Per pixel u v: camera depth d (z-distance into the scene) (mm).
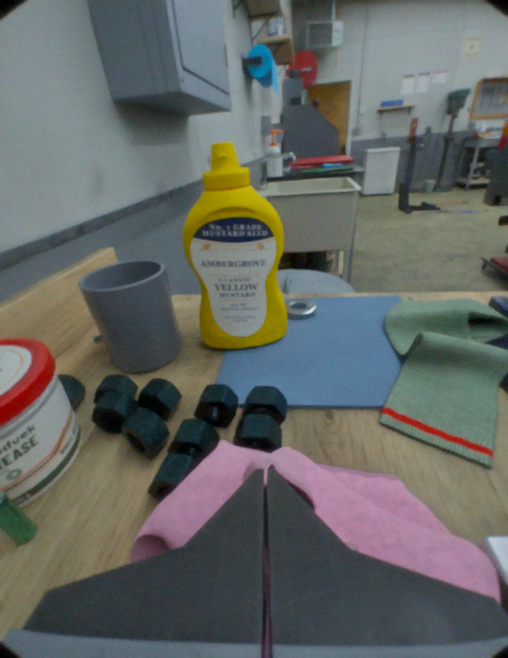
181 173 724
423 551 138
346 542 119
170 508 152
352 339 322
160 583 52
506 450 202
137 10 400
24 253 321
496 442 208
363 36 5361
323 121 3130
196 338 357
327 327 346
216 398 226
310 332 340
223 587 51
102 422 239
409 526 151
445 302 339
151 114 581
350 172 1932
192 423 207
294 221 1581
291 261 1963
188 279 777
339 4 5182
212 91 586
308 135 3217
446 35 5180
